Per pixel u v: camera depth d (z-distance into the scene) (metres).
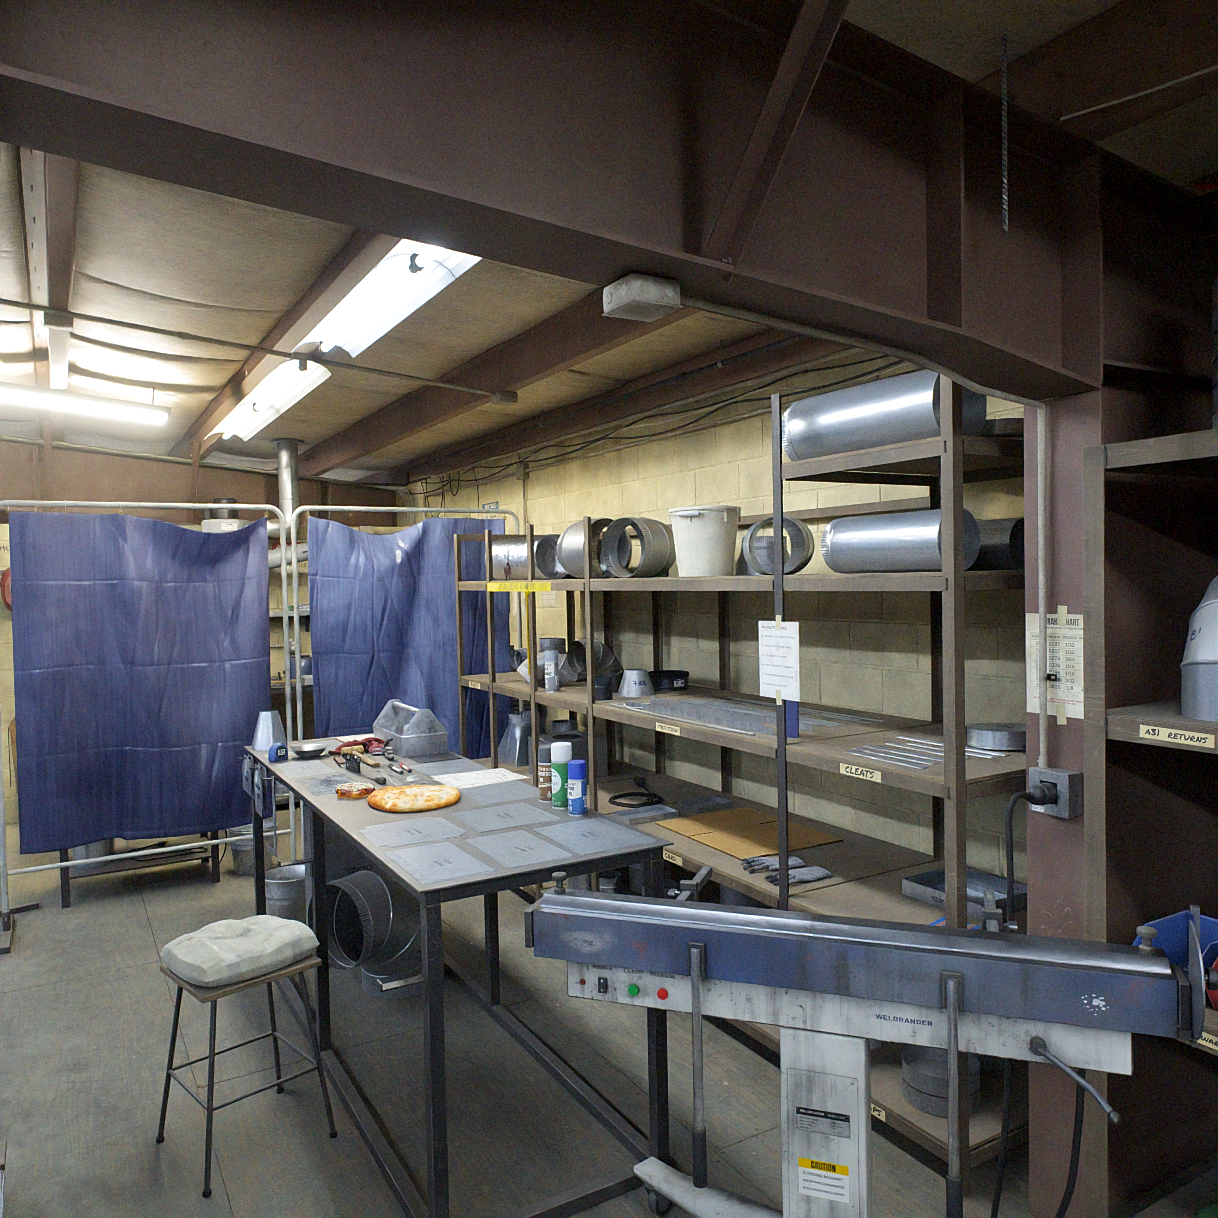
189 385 5.707
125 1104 3.022
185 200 3.043
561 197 1.588
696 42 1.718
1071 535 2.249
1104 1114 2.124
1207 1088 2.630
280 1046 3.377
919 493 3.523
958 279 1.954
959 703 2.444
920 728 3.287
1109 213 2.335
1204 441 1.893
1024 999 1.776
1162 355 2.459
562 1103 2.969
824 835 3.723
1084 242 2.196
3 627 6.644
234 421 5.885
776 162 1.544
